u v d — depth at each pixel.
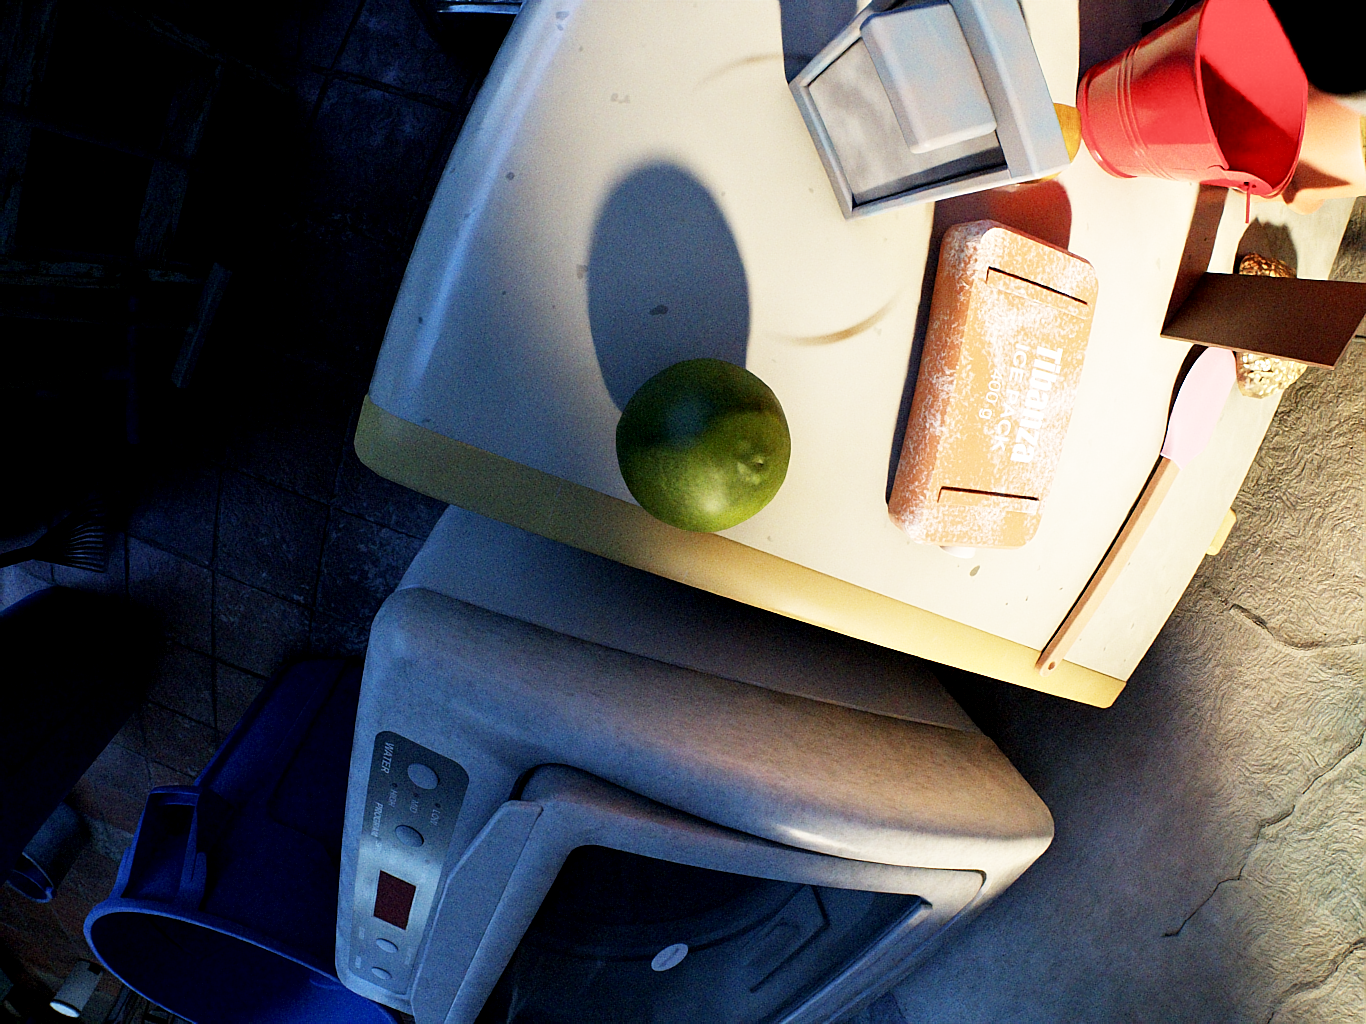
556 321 0.239
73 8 0.596
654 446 0.200
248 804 0.776
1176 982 0.314
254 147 0.819
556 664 0.324
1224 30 0.156
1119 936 0.385
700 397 0.197
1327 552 0.330
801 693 0.419
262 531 1.120
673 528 0.283
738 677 0.403
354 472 1.111
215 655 1.216
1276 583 0.372
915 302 0.257
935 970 0.561
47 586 1.051
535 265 0.228
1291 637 0.344
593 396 0.254
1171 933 0.341
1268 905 0.278
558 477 0.266
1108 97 0.199
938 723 0.462
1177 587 0.378
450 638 0.303
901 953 0.371
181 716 1.267
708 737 0.319
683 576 0.294
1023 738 0.609
